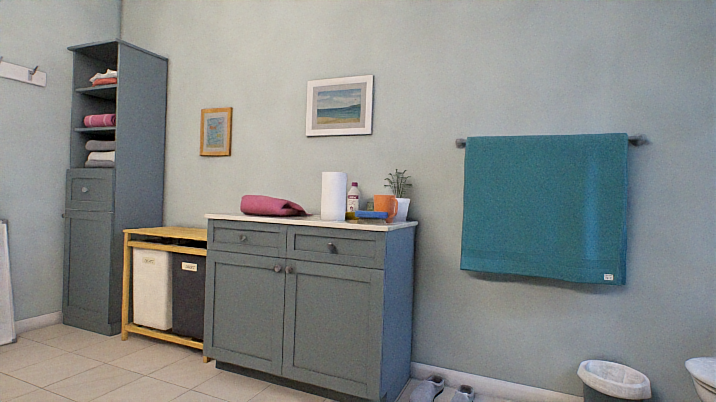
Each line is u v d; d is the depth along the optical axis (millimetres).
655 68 1674
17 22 2418
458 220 1999
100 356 2198
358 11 2229
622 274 1677
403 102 2119
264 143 2482
